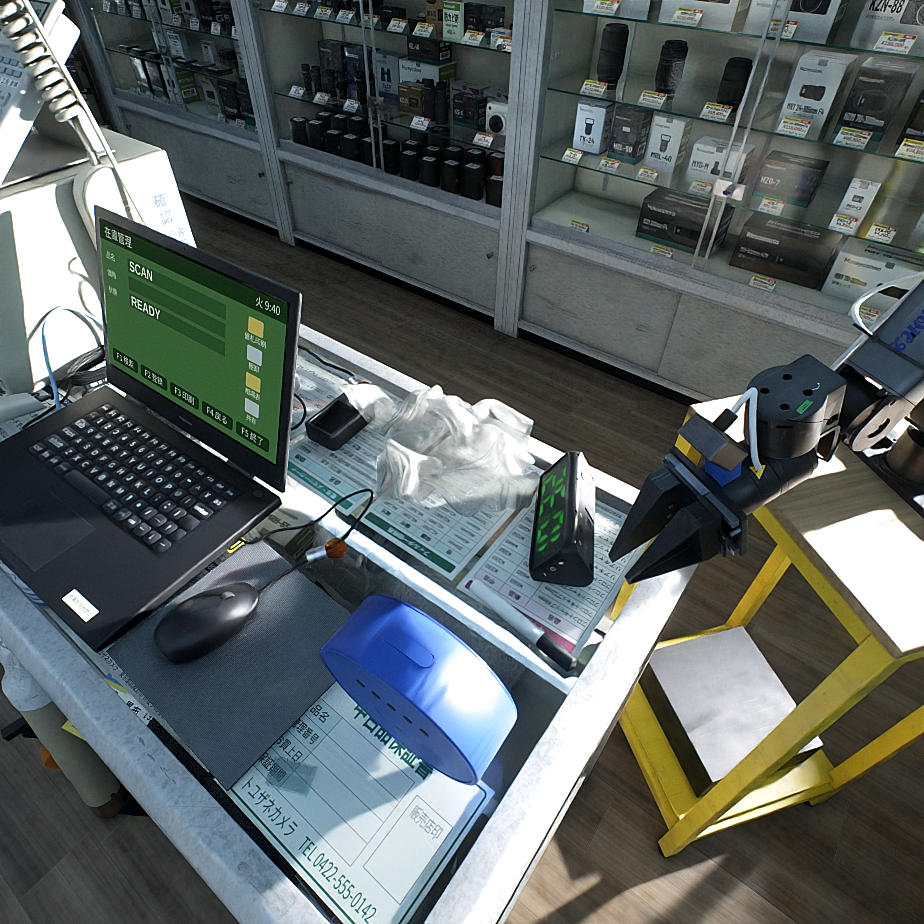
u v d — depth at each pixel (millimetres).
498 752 830
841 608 654
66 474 738
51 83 740
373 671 417
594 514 693
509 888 469
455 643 432
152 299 742
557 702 880
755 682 1263
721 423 507
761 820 1301
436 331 2639
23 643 600
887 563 662
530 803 499
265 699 558
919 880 1227
